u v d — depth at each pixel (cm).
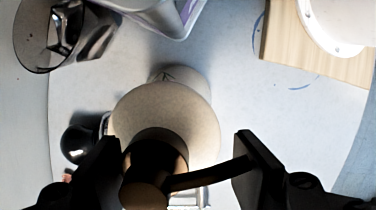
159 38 21.9
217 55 22.4
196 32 21.7
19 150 18.9
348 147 25.5
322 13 16.4
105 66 22.7
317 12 17.1
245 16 21.1
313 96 23.5
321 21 17.4
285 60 20.6
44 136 25.0
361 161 128.4
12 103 16.8
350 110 23.9
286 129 24.7
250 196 7.2
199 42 22.0
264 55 20.6
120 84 23.3
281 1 18.8
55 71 22.8
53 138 25.4
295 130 24.7
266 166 6.3
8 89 15.6
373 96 113.2
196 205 25.4
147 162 7.7
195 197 25.2
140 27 21.6
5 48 13.6
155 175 7.2
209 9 21.0
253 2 20.6
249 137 8.5
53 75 22.9
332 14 14.8
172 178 7.3
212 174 6.9
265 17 20.5
